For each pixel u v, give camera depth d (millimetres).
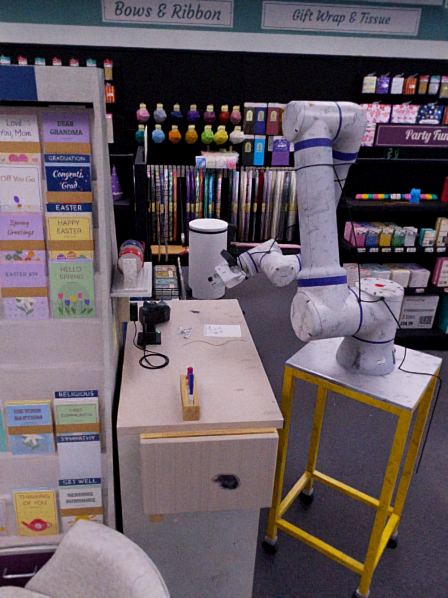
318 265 1512
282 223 5431
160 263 5303
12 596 1378
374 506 2098
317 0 4851
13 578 1610
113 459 1548
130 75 4888
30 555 1574
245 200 5282
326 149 1492
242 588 1754
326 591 1939
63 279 1481
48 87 1335
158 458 1401
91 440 1532
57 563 1341
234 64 4945
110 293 1538
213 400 1525
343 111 1501
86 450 1542
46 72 1320
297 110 1462
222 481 1464
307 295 1514
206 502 1494
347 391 1583
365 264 3618
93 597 1337
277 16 4863
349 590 1946
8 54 4701
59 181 1435
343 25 4959
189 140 4969
